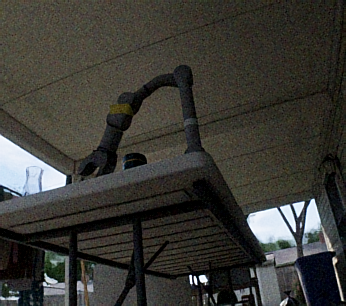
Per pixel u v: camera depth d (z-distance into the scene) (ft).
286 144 14.163
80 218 2.785
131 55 8.544
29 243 3.274
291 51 8.977
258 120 11.291
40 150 11.433
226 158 14.836
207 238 3.996
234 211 3.152
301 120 12.491
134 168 2.318
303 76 10.044
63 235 3.046
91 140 12.224
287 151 14.873
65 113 10.531
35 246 3.368
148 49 8.418
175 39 8.202
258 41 8.542
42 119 10.667
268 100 11.076
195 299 19.953
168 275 7.085
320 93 10.865
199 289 6.772
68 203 2.502
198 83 9.922
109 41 8.044
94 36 7.833
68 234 3.028
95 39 7.925
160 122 11.640
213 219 3.325
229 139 13.275
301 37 8.497
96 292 8.048
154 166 2.262
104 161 3.396
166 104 10.720
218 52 8.804
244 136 13.180
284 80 10.157
